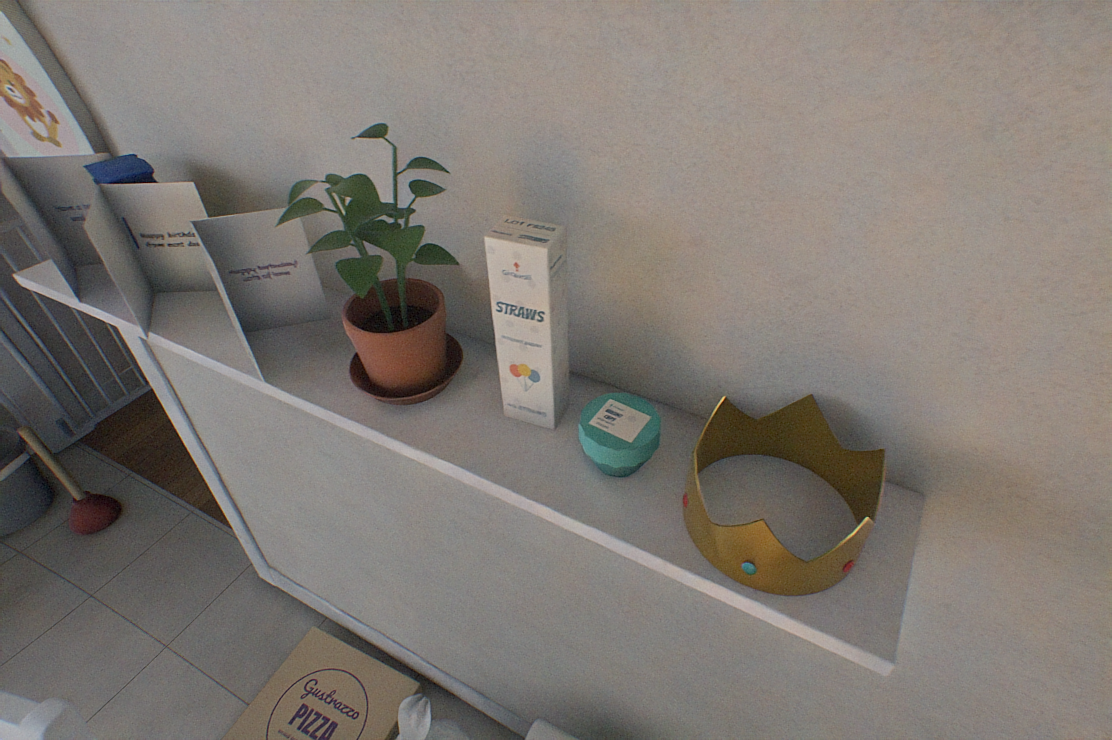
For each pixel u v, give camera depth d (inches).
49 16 31.90
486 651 52.52
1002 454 20.46
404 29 22.34
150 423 91.41
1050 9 14.28
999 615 24.26
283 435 47.71
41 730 27.54
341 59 24.48
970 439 20.70
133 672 65.25
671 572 21.17
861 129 17.12
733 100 18.29
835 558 18.92
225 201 33.81
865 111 16.83
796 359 22.16
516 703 56.05
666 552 21.27
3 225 74.09
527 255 20.69
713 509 22.49
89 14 30.36
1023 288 17.43
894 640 18.90
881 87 16.35
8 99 36.67
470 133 23.48
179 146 33.00
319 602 66.94
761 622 31.82
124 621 69.26
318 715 59.62
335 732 58.49
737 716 38.32
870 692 30.73
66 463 86.32
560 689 49.38
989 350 18.79
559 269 21.60
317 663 63.22
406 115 24.48
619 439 22.26
